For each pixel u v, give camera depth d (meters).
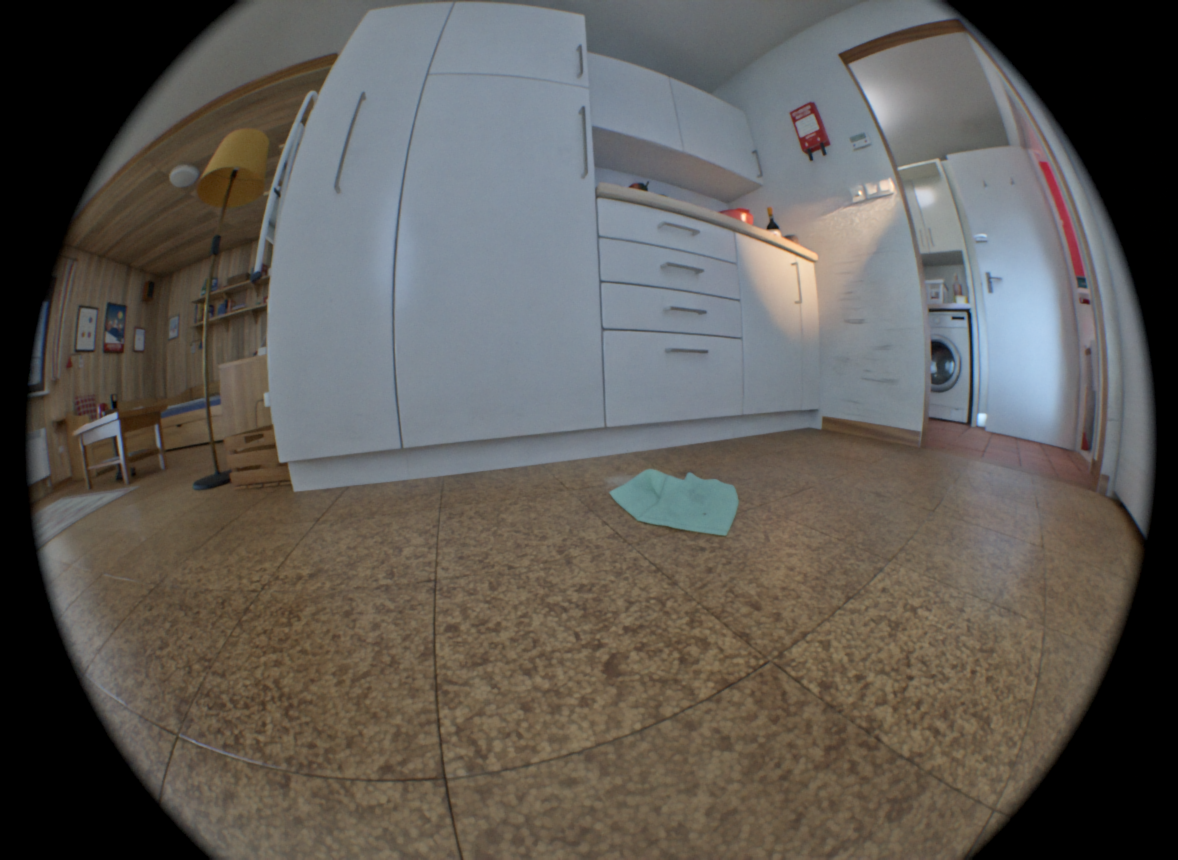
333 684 0.212
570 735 0.202
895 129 1.142
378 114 0.592
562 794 0.148
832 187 1.088
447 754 0.172
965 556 0.301
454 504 0.723
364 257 0.709
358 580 0.401
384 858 0.065
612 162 1.396
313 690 0.195
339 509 0.667
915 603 0.262
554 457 1.075
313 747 0.135
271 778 0.082
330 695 0.197
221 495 0.684
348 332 0.734
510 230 0.847
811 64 0.772
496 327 0.887
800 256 1.300
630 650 0.301
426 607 0.362
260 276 0.626
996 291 0.934
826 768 0.126
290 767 0.104
